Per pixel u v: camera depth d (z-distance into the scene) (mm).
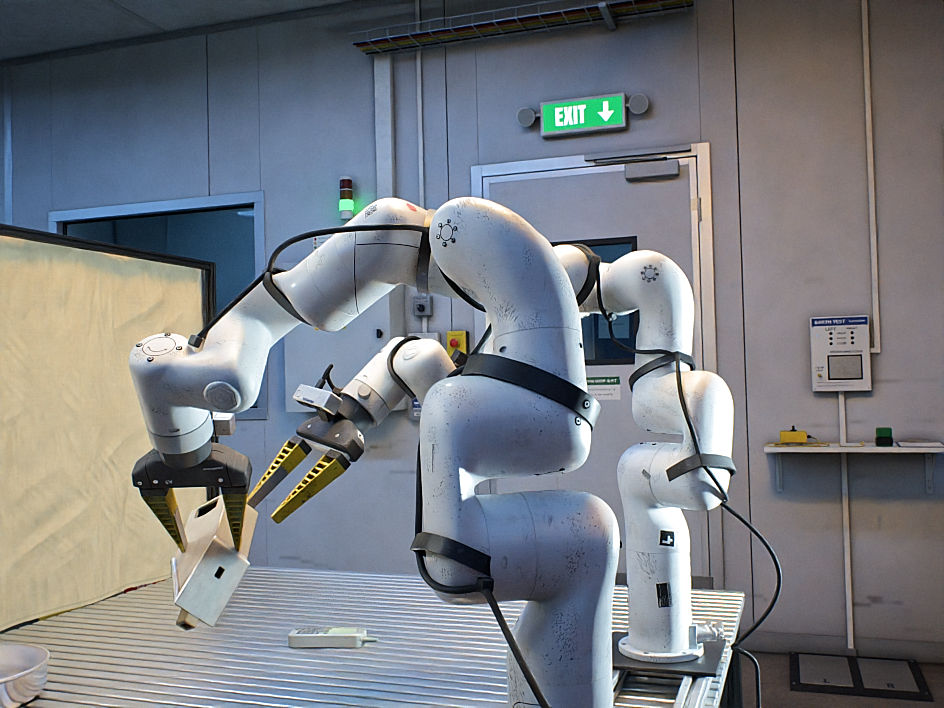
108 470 2025
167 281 2235
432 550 774
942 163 3634
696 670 1298
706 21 3935
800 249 3795
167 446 1095
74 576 1913
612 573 806
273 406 4563
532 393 819
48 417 1869
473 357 862
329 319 994
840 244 3747
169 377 1035
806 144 3796
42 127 5058
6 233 1743
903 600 3645
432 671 1440
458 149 4281
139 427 2125
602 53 4075
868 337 3665
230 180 4669
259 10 4553
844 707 3153
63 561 1892
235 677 1432
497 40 4232
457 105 4288
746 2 3884
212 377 1024
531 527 789
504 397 812
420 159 4326
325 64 4511
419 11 4346
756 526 3827
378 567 4366
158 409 1062
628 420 3997
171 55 4799
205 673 1463
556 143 4133
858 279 3722
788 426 3796
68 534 1904
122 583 2065
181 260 2242
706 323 3897
